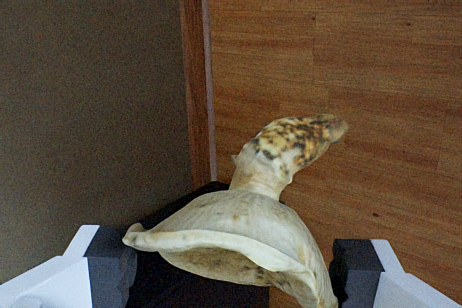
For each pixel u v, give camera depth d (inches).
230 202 4.08
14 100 39.12
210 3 54.30
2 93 38.14
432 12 39.37
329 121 4.81
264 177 4.63
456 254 45.18
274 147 4.65
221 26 54.38
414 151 44.49
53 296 4.06
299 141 4.65
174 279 42.87
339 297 4.65
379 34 42.92
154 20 49.80
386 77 43.84
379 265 4.45
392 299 4.26
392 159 46.20
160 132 54.27
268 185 4.62
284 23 48.89
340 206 52.05
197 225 3.74
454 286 46.41
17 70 38.75
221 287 49.05
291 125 4.78
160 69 52.07
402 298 4.14
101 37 44.82
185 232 3.55
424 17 39.92
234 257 5.27
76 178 46.07
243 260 5.33
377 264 4.46
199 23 54.77
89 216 48.47
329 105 48.68
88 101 45.21
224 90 57.38
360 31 43.97
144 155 52.98
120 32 46.51
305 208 55.37
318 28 46.61
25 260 43.39
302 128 4.76
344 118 48.07
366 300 4.51
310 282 3.60
